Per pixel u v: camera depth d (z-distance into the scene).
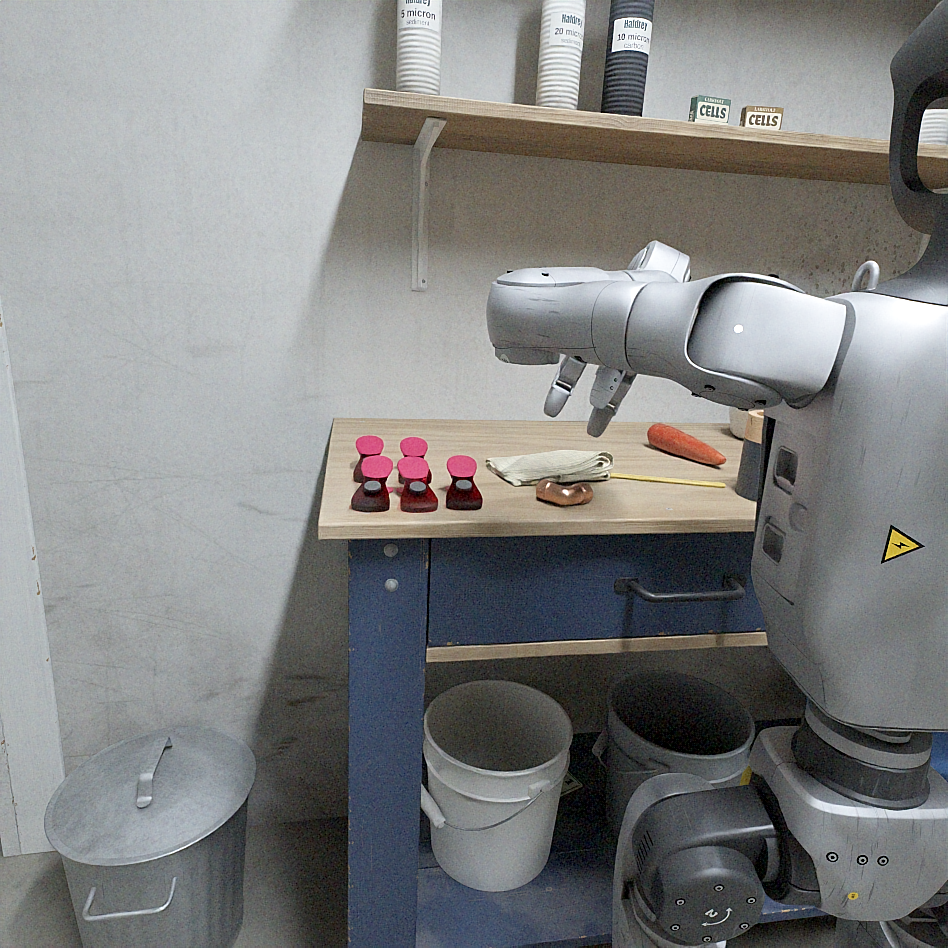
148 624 1.253
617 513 0.757
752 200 1.239
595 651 0.819
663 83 1.155
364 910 0.859
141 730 1.309
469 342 1.216
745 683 1.545
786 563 0.471
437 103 0.883
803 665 0.487
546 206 1.175
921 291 0.400
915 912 0.605
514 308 0.523
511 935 0.989
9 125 1.007
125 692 1.282
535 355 0.553
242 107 1.053
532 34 1.098
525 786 0.995
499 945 0.974
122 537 1.201
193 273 1.104
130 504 1.188
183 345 1.132
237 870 1.134
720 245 1.251
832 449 0.416
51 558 1.189
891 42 1.206
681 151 1.054
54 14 0.981
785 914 1.056
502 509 0.750
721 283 0.443
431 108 0.884
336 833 1.403
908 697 0.454
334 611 1.313
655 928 0.587
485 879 1.048
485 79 1.103
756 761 0.568
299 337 1.161
